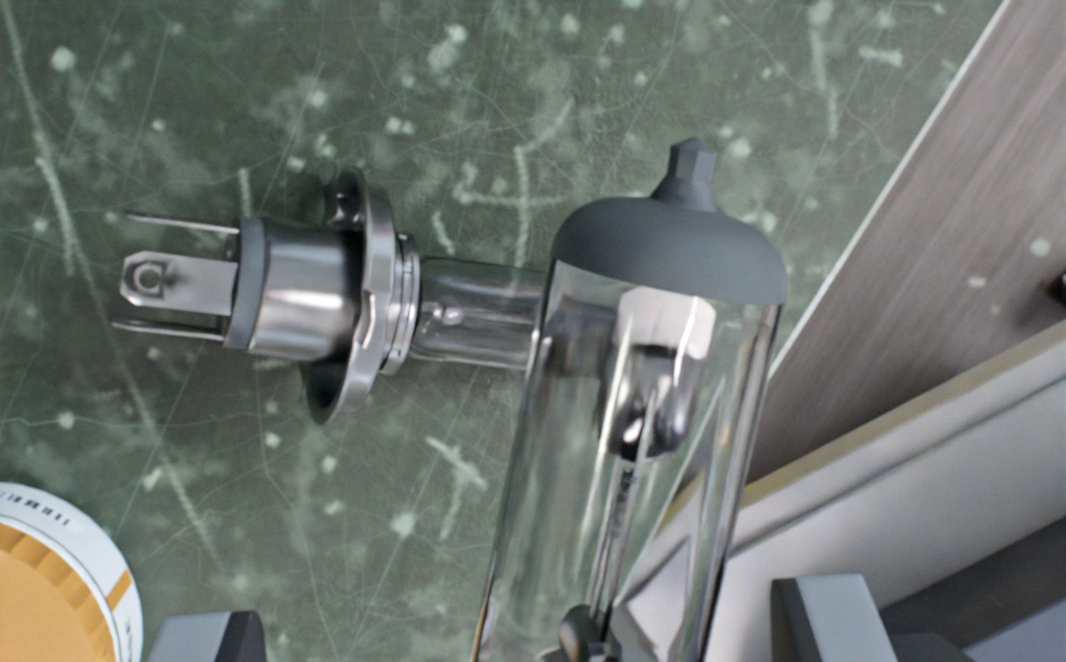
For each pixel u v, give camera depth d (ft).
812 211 1.085
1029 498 3.243
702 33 1.068
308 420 1.090
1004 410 3.242
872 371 3.709
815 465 3.280
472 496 1.100
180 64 1.059
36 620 0.965
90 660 0.971
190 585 1.101
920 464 3.227
